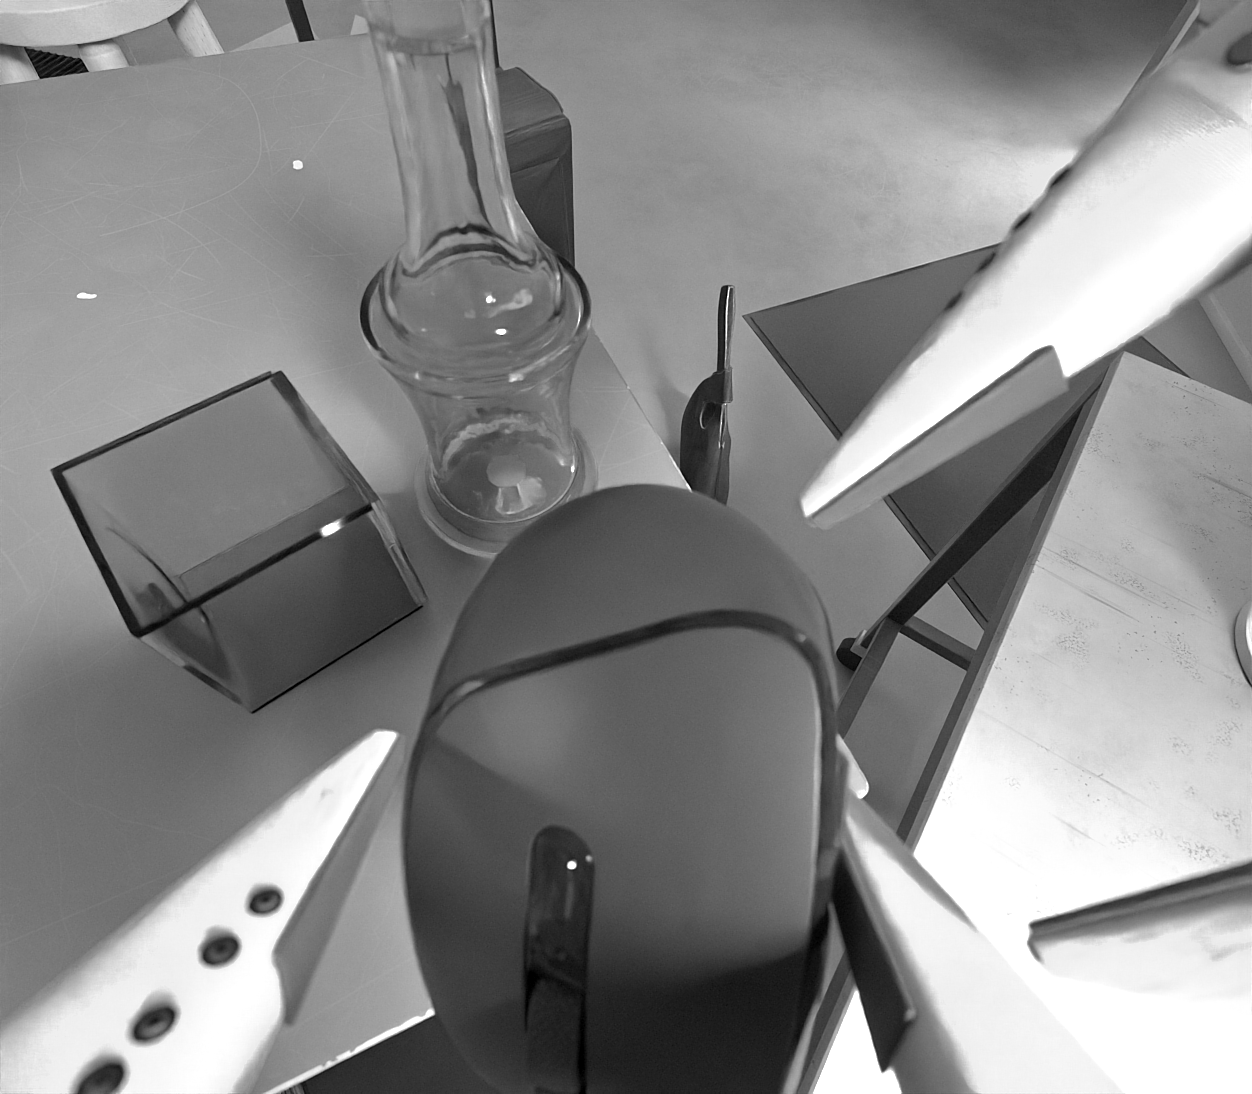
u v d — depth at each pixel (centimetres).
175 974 6.4
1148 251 8.0
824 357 151.0
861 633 107.2
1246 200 7.5
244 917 7.0
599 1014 9.4
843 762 8.8
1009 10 251.0
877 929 8.0
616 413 33.8
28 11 91.8
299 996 7.3
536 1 237.1
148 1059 5.7
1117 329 8.7
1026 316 8.8
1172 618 42.6
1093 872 34.7
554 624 10.0
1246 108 7.6
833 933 93.5
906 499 131.7
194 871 7.6
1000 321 9.0
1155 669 40.8
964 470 136.1
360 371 34.5
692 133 197.5
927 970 7.5
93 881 22.3
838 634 116.9
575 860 9.3
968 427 9.5
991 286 9.2
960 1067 6.5
